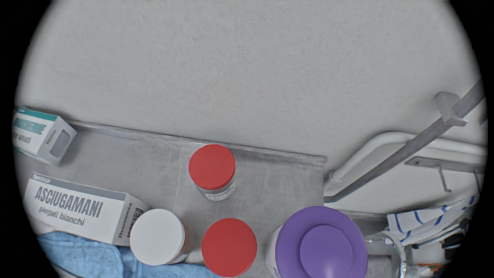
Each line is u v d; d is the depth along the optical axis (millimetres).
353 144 413
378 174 414
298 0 197
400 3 179
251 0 204
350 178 567
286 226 241
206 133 460
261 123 395
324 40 231
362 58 242
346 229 239
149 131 492
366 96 295
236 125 414
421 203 695
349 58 245
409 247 877
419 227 707
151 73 318
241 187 461
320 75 276
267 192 457
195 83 324
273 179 473
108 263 333
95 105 424
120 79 339
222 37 247
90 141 504
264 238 409
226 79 307
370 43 223
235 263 289
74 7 224
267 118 378
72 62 314
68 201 326
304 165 493
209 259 291
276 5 205
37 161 466
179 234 306
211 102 361
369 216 871
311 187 466
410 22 192
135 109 416
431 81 249
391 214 798
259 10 212
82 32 259
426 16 182
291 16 213
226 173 360
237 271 284
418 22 190
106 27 250
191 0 211
